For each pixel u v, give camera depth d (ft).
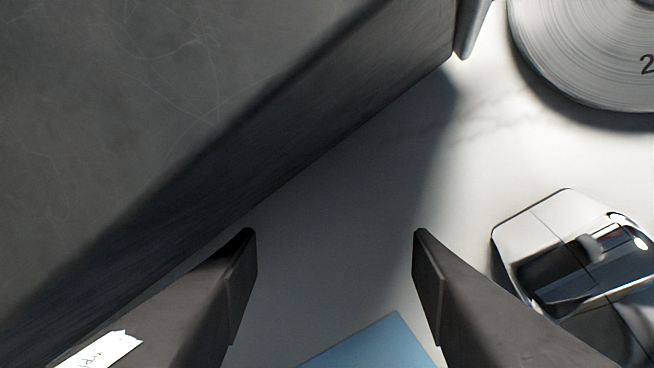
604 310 0.432
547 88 0.661
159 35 0.287
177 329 0.286
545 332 0.282
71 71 0.312
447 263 0.394
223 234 0.865
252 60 0.271
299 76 0.272
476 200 0.715
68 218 0.333
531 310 0.311
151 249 0.486
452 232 0.734
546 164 0.677
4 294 0.365
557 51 0.616
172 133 0.296
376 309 0.794
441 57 0.579
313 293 0.826
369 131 0.750
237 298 0.406
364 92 0.451
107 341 0.270
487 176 0.705
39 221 0.342
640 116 0.633
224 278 0.373
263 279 0.853
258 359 0.884
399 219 0.757
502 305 0.317
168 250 0.576
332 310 0.820
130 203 0.315
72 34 0.307
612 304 0.429
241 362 0.897
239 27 0.270
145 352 0.260
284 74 0.268
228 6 0.270
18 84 0.328
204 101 0.285
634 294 0.422
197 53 0.281
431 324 0.404
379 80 0.445
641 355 0.428
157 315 0.303
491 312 0.307
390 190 0.754
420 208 0.744
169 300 0.324
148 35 0.290
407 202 0.749
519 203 0.697
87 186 0.323
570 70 0.615
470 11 0.383
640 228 0.438
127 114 0.304
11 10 0.319
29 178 0.338
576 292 0.441
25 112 0.330
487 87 0.685
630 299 0.424
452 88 0.701
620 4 0.588
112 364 0.249
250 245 0.467
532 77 0.665
